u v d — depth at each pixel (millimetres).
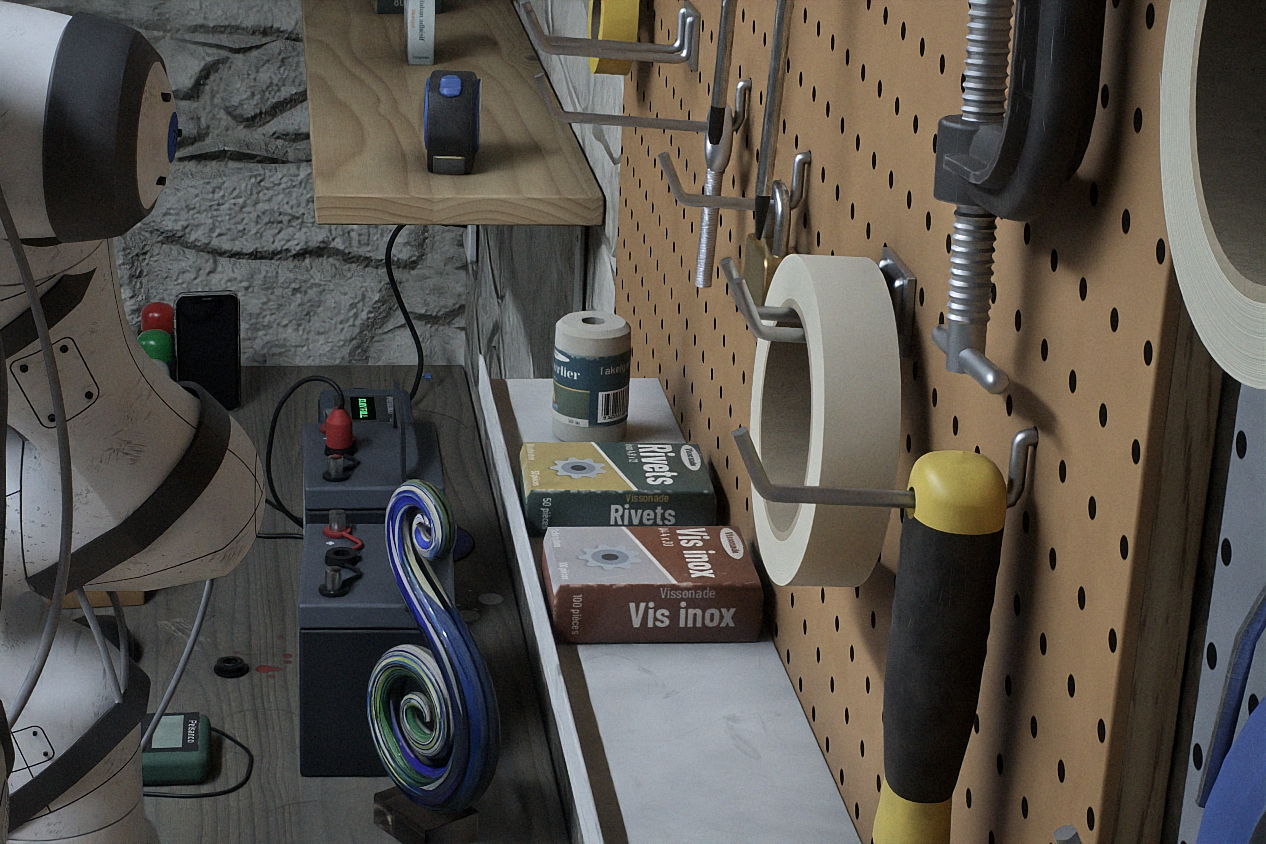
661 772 925
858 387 780
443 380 2950
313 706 2003
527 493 1124
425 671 1886
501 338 2527
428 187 1719
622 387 1232
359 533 2107
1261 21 460
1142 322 594
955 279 678
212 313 2765
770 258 955
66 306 1241
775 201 955
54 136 1072
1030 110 606
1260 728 339
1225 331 443
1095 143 627
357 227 2949
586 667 1005
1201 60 460
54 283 1237
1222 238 449
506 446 1235
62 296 1238
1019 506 693
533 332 2216
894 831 707
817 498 673
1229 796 339
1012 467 680
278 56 2864
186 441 1352
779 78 892
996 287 714
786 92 1003
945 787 700
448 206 1705
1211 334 449
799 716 973
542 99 1987
